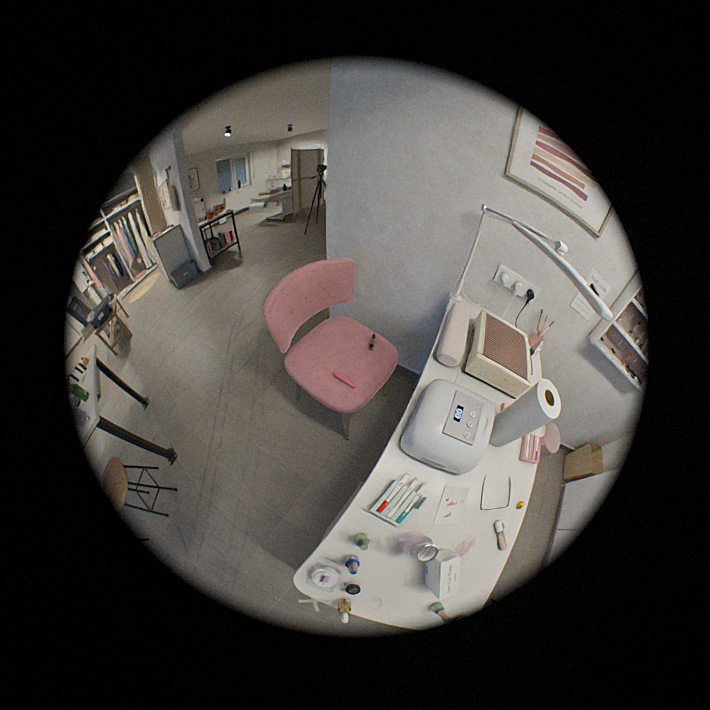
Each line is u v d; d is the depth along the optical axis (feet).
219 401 3.960
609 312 0.359
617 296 0.887
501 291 2.291
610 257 0.756
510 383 1.586
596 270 1.017
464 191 1.646
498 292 2.233
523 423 1.036
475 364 1.714
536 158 0.745
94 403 0.999
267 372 4.574
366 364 3.002
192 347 4.829
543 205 1.111
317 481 3.185
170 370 4.238
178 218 5.312
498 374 1.618
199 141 4.570
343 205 2.623
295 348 3.129
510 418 1.182
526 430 1.027
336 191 2.470
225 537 1.979
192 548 1.488
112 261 4.878
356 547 0.903
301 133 10.493
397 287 3.294
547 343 2.210
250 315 5.714
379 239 2.813
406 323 3.740
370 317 4.124
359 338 3.293
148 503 1.719
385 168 1.891
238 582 1.292
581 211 0.767
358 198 2.430
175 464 2.698
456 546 0.836
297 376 2.859
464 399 1.349
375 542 0.934
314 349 3.118
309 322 5.616
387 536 0.967
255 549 1.982
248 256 8.212
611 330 1.139
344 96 1.067
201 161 7.488
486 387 1.785
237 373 4.476
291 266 7.473
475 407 1.307
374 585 0.656
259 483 2.984
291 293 2.436
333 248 3.350
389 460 1.374
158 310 5.882
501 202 1.463
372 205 2.430
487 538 0.822
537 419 0.913
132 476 1.938
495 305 2.492
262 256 8.123
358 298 3.927
